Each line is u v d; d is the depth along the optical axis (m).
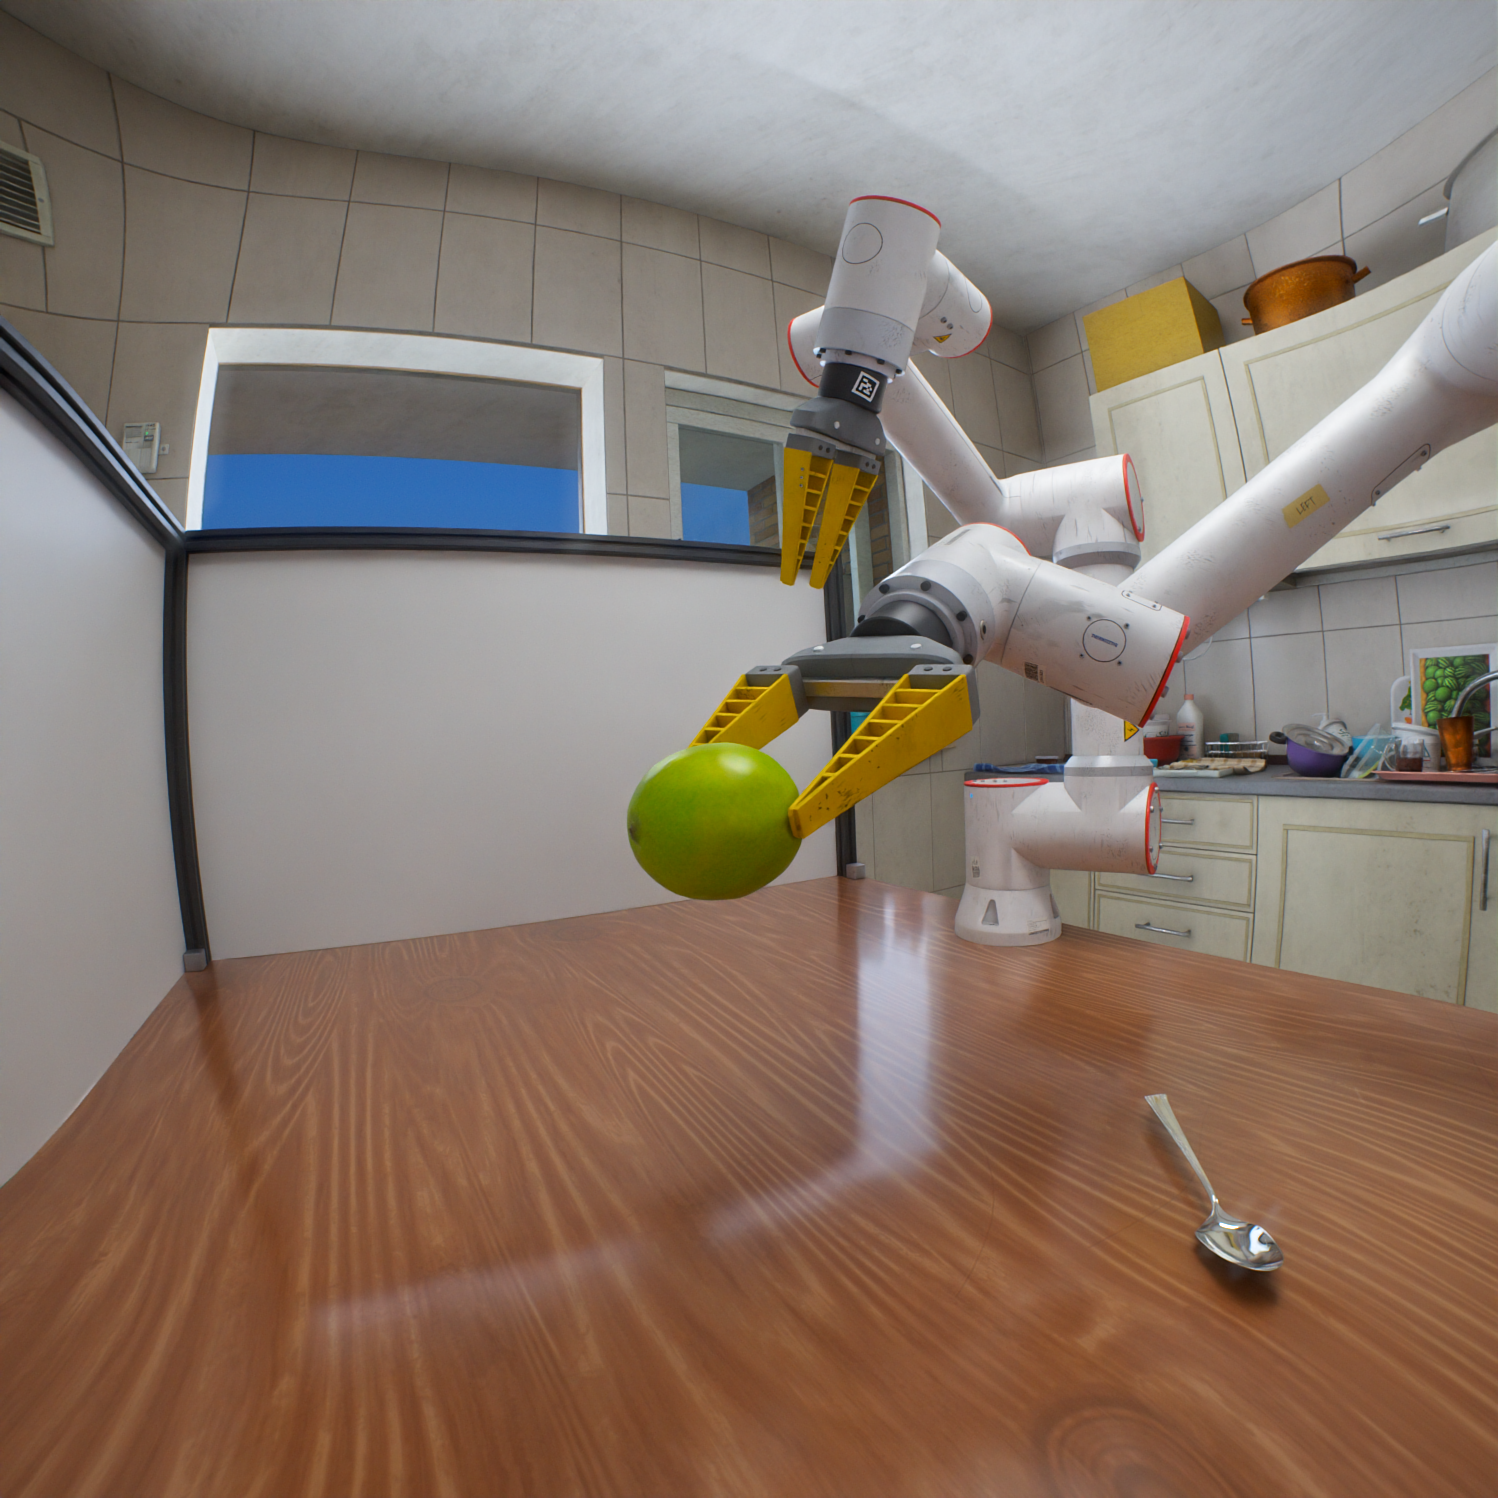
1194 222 1.709
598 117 1.432
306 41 1.111
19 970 0.415
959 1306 0.301
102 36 1.110
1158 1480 0.192
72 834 0.544
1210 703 2.136
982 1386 0.245
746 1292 0.329
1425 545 1.255
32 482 0.453
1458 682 1.399
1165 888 1.772
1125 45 1.180
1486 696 1.342
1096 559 0.813
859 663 0.373
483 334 1.602
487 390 2.959
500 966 0.924
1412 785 1.172
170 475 1.271
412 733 1.067
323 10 1.065
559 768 1.174
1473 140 1.326
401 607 1.055
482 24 1.115
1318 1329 0.237
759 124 1.493
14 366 0.384
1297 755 1.559
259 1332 0.271
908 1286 0.322
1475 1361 0.226
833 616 1.382
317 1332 0.278
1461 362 0.336
